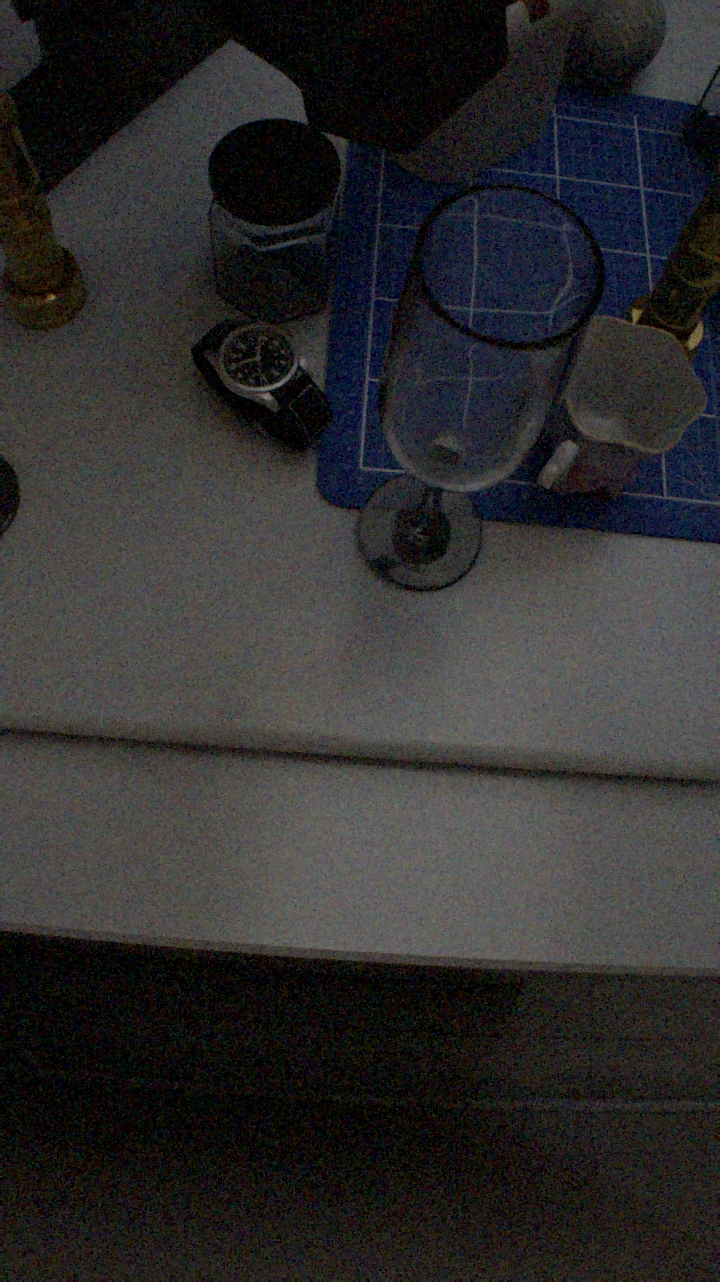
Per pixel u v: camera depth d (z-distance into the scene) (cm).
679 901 44.7
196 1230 53.8
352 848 44.6
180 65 54.1
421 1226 58.6
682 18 59.8
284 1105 113.8
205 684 44.3
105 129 52.5
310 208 42.6
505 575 46.7
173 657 44.6
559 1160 84.9
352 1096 120.3
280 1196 64.7
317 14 32.3
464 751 44.2
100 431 47.7
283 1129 95.1
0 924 42.7
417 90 36.7
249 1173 71.8
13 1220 51.3
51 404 48.0
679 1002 131.8
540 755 44.4
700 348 51.1
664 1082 128.5
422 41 34.8
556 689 45.2
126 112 53.0
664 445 41.7
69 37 48.0
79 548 45.8
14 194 41.1
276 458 47.8
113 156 53.0
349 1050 127.6
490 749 44.3
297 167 42.9
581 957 43.7
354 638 45.3
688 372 42.5
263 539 46.5
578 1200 67.8
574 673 45.5
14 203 41.4
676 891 44.8
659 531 47.6
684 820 45.8
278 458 47.8
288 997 129.1
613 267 52.3
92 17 47.5
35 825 43.9
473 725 44.5
